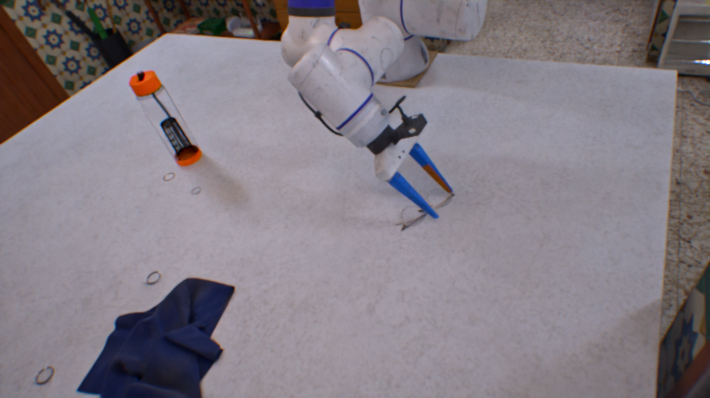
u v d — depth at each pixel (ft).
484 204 3.018
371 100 2.749
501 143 3.427
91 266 3.263
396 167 2.824
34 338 2.883
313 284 2.798
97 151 4.397
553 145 3.309
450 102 3.929
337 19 9.435
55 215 3.777
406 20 3.760
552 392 2.110
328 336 2.524
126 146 4.367
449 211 3.029
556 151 3.259
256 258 3.035
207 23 11.455
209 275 3.002
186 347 2.518
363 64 2.767
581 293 2.439
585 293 2.435
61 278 3.229
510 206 2.966
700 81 7.884
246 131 4.177
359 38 2.854
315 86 2.644
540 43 9.746
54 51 10.010
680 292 5.230
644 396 2.029
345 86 2.661
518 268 2.620
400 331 2.468
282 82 4.727
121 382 2.534
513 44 9.918
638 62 8.612
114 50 10.508
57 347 2.800
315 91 2.661
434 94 4.062
